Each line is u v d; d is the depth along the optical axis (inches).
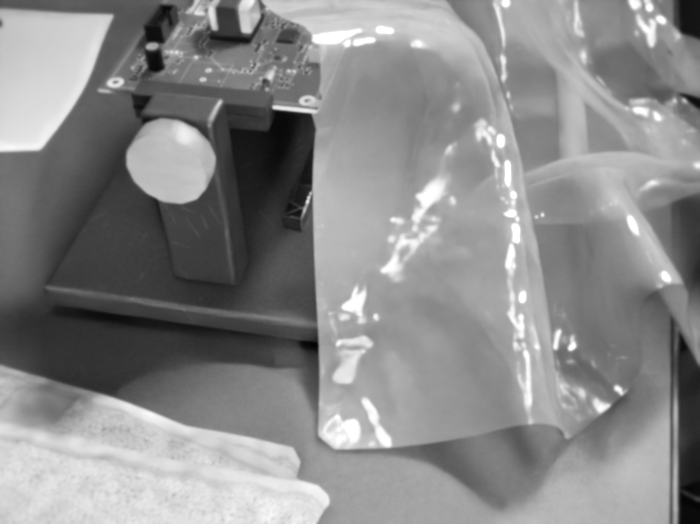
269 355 18.54
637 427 17.08
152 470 16.01
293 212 19.80
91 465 16.12
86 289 18.93
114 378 18.28
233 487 15.72
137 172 16.58
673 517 15.82
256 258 19.37
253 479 15.81
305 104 17.53
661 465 16.52
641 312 18.97
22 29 27.16
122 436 16.71
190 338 18.92
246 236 19.83
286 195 20.69
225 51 18.86
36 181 22.48
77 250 19.72
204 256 18.43
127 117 24.12
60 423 16.95
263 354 18.57
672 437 16.92
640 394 17.58
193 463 16.08
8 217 21.63
